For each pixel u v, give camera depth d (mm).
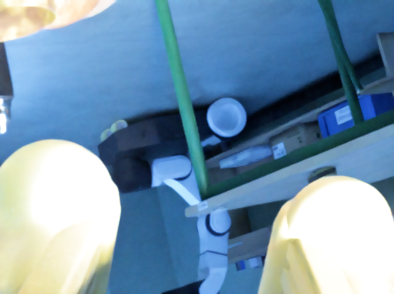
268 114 5327
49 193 137
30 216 136
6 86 794
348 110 4344
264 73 4369
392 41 4187
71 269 128
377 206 149
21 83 3476
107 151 4595
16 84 3472
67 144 144
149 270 6084
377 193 152
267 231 4817
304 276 141
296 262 145
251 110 5212
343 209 146
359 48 4365
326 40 4042
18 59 3174
